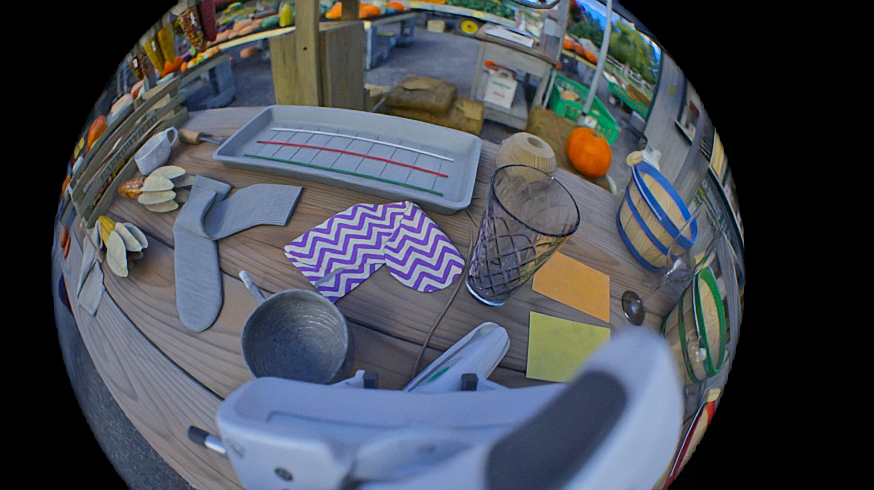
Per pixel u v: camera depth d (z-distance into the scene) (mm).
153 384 220
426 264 330
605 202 436
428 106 1455
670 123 1702
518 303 313
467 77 2875
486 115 2005
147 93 453
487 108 1952
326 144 447
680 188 342
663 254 305
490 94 1954
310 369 255
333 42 833
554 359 277
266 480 89
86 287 254
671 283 348
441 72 2890
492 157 460
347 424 121
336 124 475
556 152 1231
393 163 424
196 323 265
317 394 144
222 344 264
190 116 564
